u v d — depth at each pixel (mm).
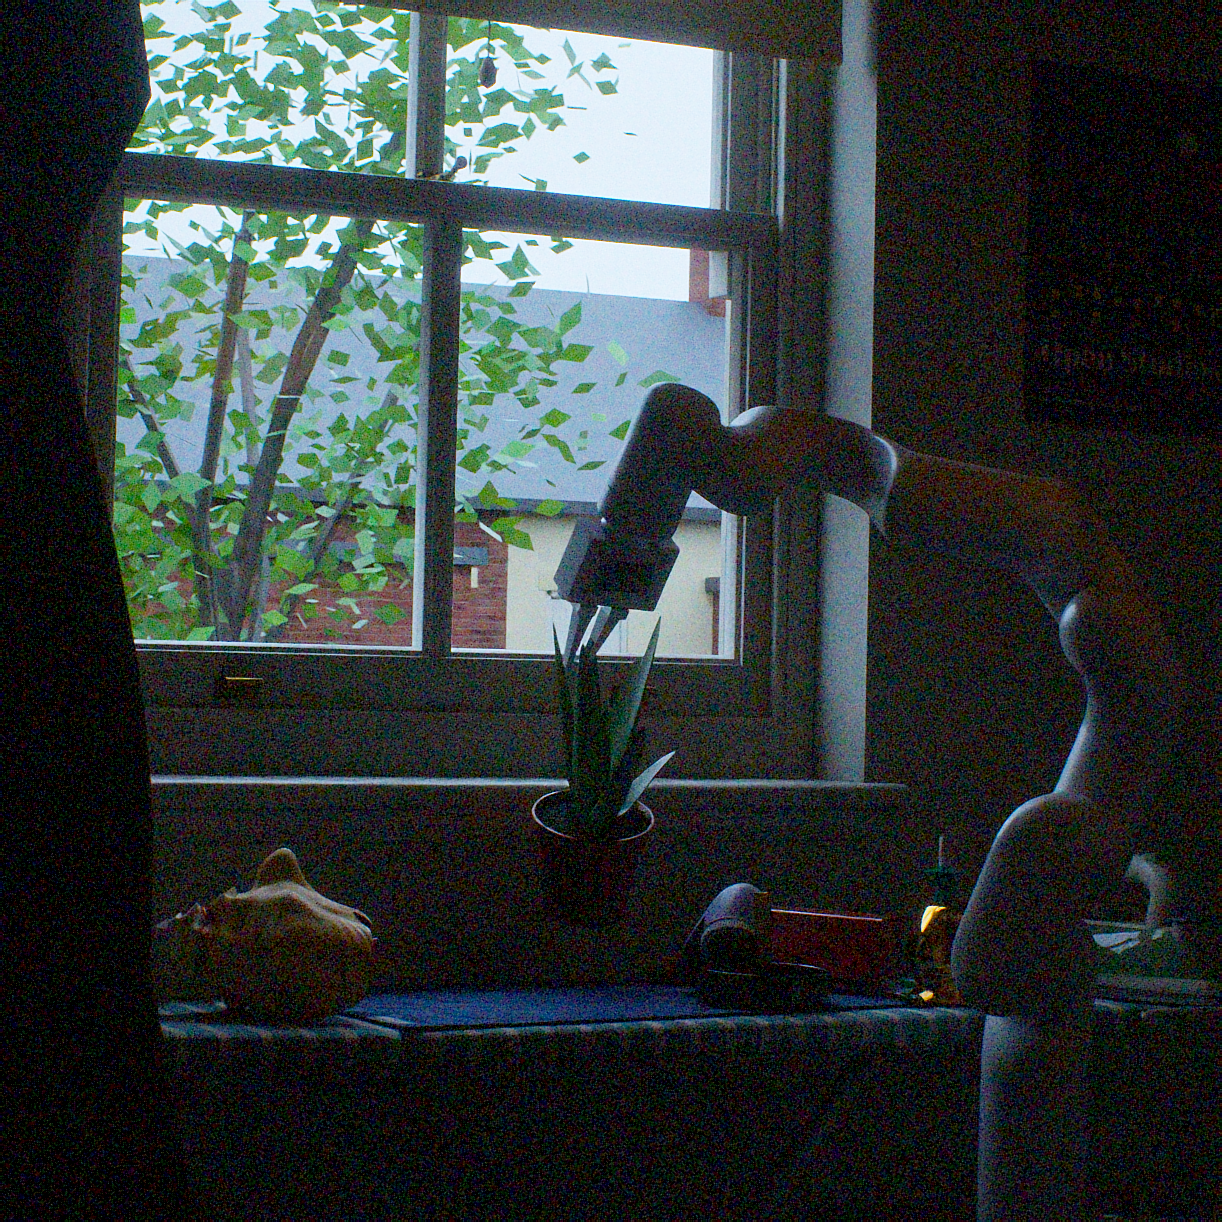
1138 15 3423
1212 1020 3443
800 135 3346
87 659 964
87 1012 944
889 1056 3247
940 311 3293
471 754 3153
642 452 2656
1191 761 3435
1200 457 3449
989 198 3325
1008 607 3326
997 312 3327
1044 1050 2579
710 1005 2804
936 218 3293
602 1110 3091
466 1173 3022
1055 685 3352
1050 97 3362
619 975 3103
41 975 938
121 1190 977
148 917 971
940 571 3287
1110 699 2545
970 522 2578
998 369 3326
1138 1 3424
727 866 3162
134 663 983
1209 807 3446
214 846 2910
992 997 2521
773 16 3252
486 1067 2695
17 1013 932
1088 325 3379
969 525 2579
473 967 3030
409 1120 2995
